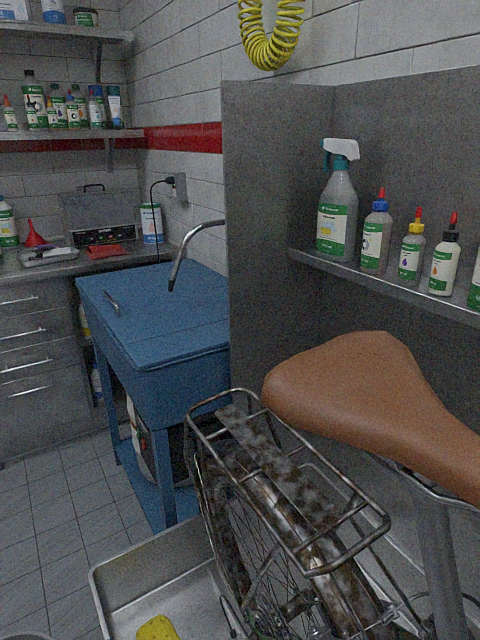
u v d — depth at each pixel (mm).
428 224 810
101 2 1970
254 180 914
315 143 962
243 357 1075
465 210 740
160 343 1072
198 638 1073
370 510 1169
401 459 319
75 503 1737
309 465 1368
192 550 1220
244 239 953
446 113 731
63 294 1780
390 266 908
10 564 1494
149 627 1050
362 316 1024
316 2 943
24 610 1348
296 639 1066
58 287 1760
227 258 952
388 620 523
